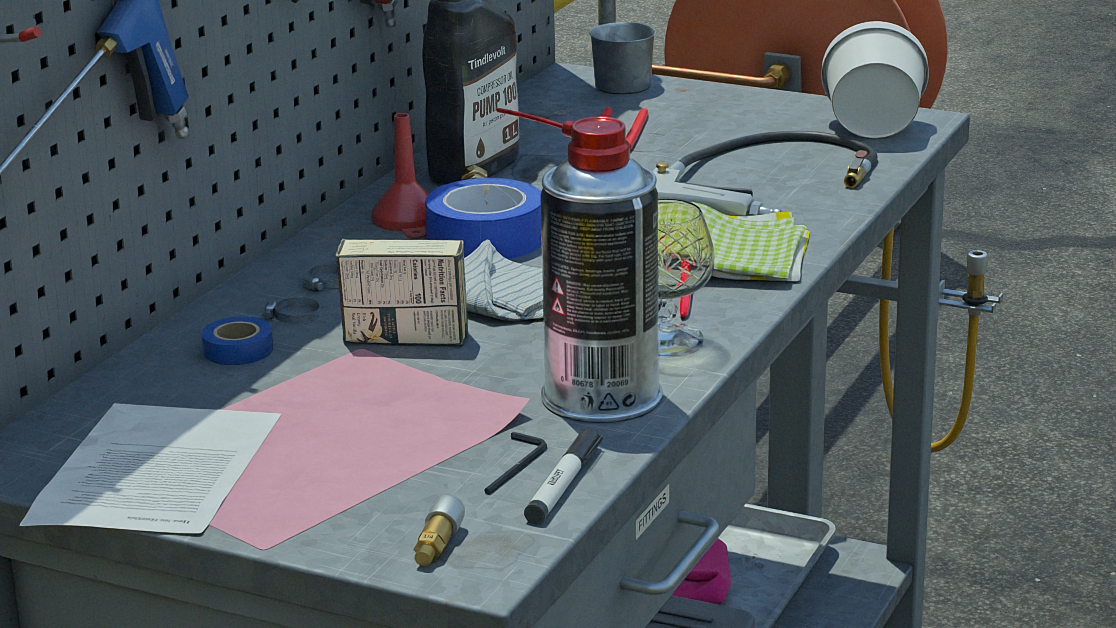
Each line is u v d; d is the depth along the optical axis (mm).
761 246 2219
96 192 1981
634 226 1840
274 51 2209
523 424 1899
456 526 1715
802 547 2824
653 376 1913
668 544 1941
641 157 2482
